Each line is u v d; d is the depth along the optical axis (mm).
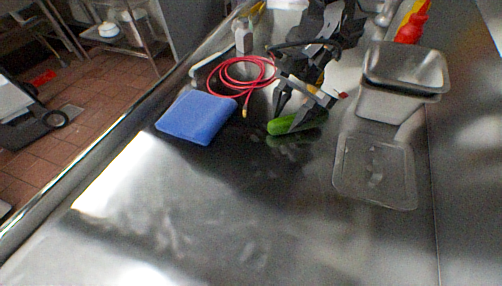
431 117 503
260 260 352
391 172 439
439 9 660
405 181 425
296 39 759
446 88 400
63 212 415
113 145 503
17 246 380
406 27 544
